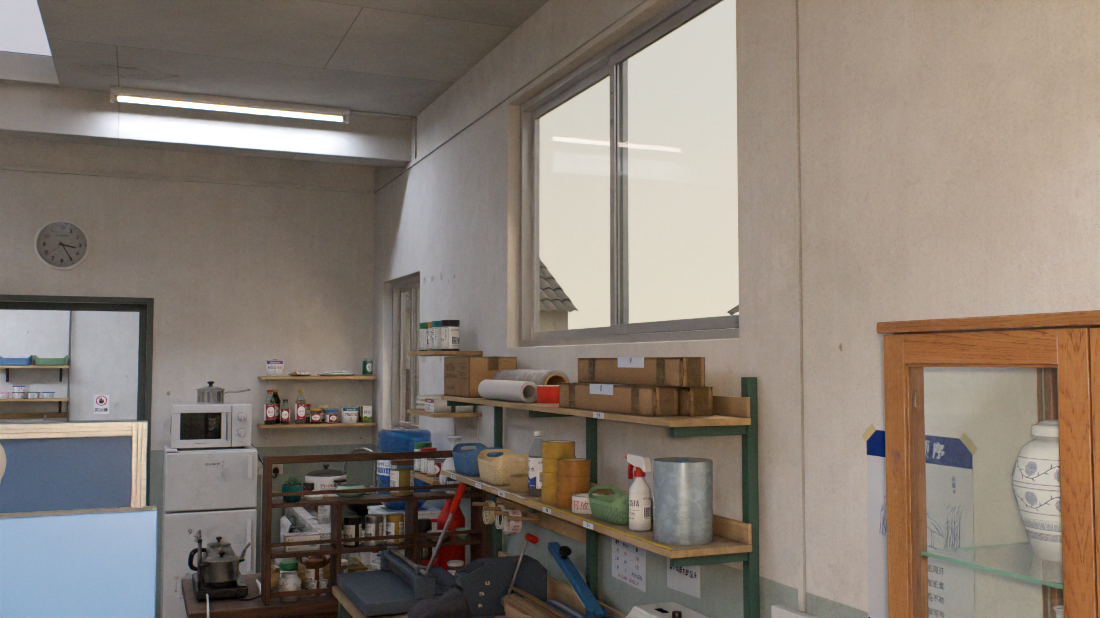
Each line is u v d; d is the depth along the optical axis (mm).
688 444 2891
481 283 4662
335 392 6656
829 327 2314
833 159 2314
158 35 4388
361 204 6787
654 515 2548
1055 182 1752
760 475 2556
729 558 2485
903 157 2102
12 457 2749
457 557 4563
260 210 6533
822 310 2339
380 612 3530
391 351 6510
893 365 1577
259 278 6508
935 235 2013
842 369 2269
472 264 4794
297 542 4087
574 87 3958
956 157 1966
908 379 1553
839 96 2299
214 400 6021
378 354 6609
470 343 4796
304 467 6555
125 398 9652
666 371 2598
